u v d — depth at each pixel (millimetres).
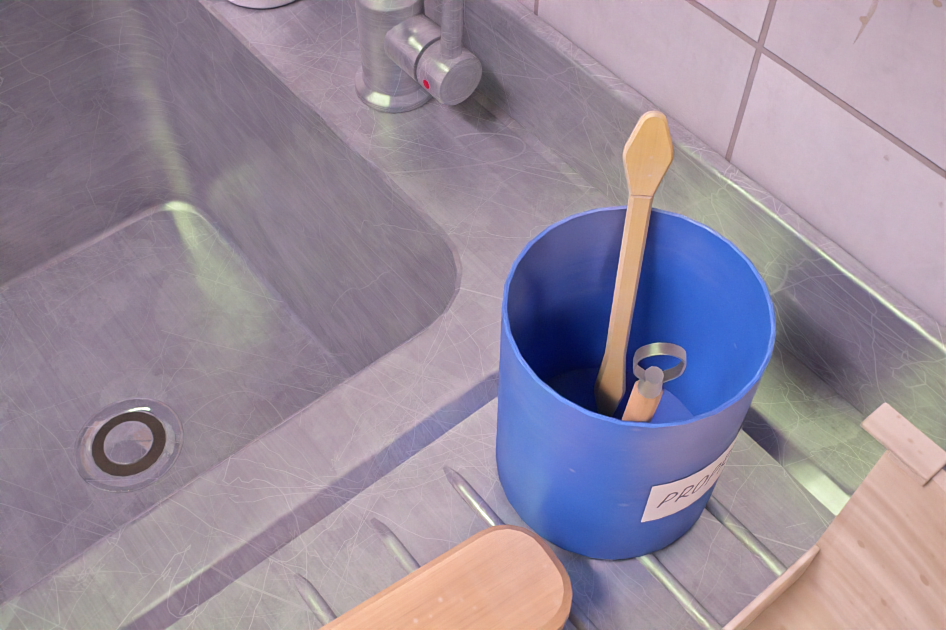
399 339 745
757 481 511
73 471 840
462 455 519
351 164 653
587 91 568
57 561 794
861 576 439
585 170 613
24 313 933
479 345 551
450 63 584
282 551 488
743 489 508
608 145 580
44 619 462
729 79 491
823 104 451
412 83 647
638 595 476
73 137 899
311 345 914
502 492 507
